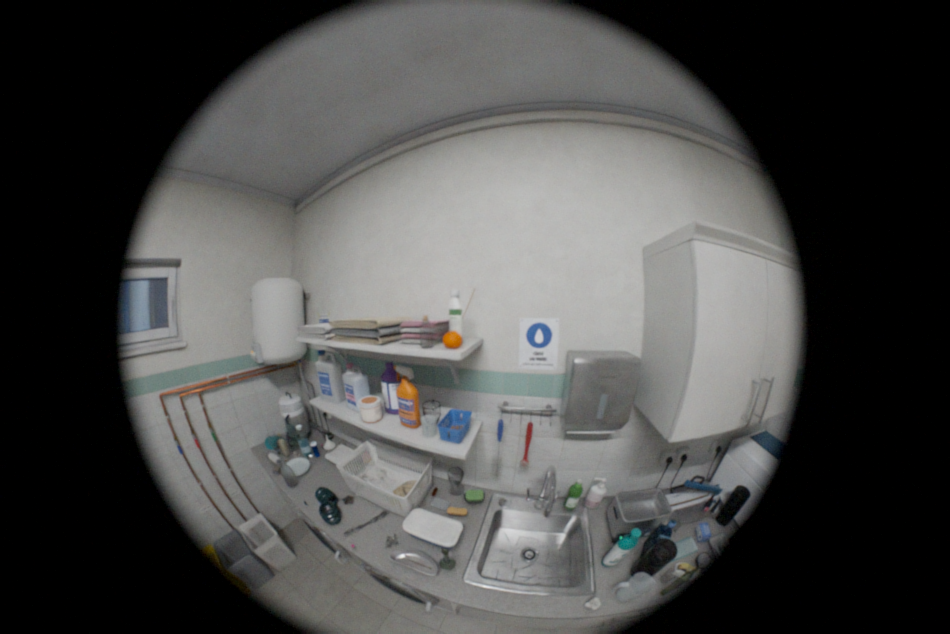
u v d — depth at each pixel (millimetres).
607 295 623
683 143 341
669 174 429
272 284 866
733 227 322
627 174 512
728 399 247
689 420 308
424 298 869
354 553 427
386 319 693
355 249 987
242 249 841
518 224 703
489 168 705
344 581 553
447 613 448
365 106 516
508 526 718
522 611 219
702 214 399
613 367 538
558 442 734
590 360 567
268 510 758
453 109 615
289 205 1123
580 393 583
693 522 255
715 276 256
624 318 608
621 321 613
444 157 762
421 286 868
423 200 822
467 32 208
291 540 717
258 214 894
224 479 539
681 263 339
